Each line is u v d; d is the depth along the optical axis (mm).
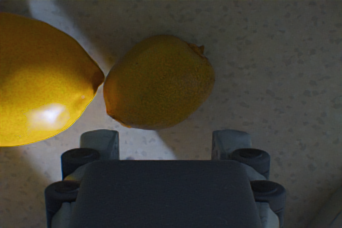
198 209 110
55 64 296
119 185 119
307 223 366
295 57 332
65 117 310
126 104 307
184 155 362
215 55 338
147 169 126
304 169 354
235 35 333
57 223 176
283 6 324
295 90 338
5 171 384
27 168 381
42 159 377
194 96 310
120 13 338
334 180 354
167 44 307
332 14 321
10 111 292
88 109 361
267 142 351
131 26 339
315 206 361
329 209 347
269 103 343
